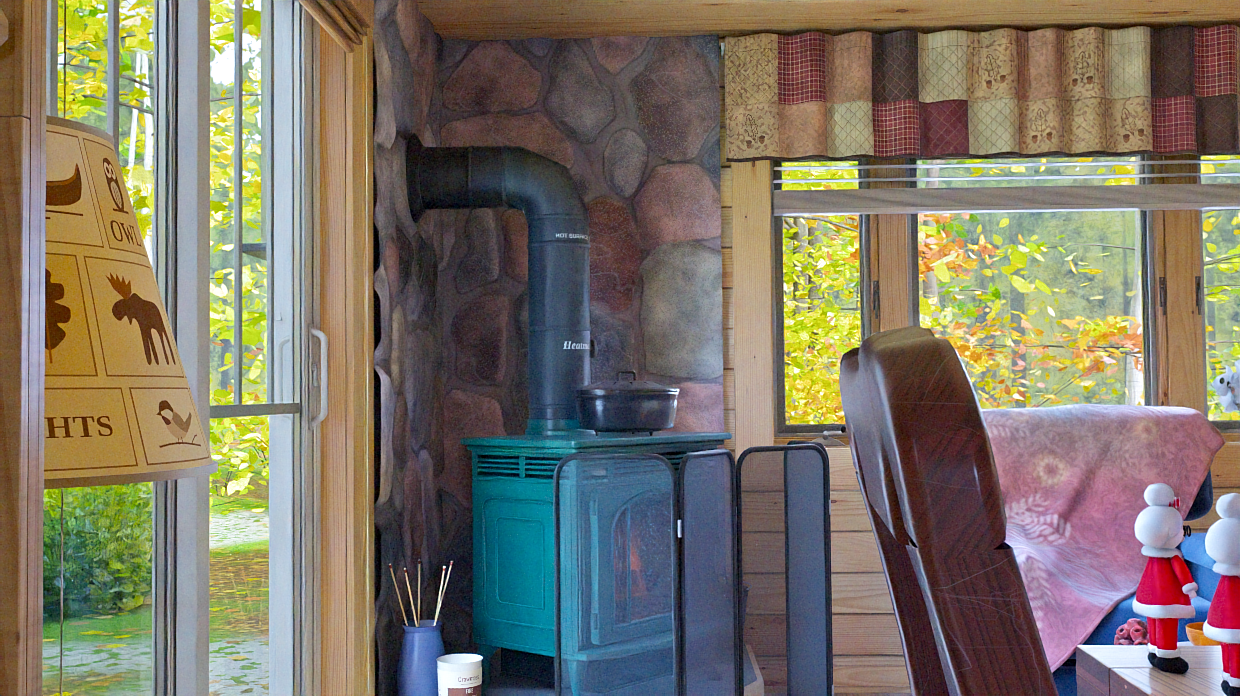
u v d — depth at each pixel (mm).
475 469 3493
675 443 3514
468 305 4231
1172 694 977
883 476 566
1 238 523
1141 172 4330
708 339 4192
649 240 4213
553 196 3632
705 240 4219
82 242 829
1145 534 1056
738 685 3248
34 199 534
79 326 807
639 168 4225
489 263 4219
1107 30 4126
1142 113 4086
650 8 3933
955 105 4110
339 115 3067
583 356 3649
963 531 437
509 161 3644
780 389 4315
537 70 4258
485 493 3464
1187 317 4241
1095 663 1109
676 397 3546
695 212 4210
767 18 4052
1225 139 4082
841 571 4185
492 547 3441
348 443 3040
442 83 4269
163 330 888
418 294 3785
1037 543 3648
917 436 444
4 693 516
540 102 4252
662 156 4230
